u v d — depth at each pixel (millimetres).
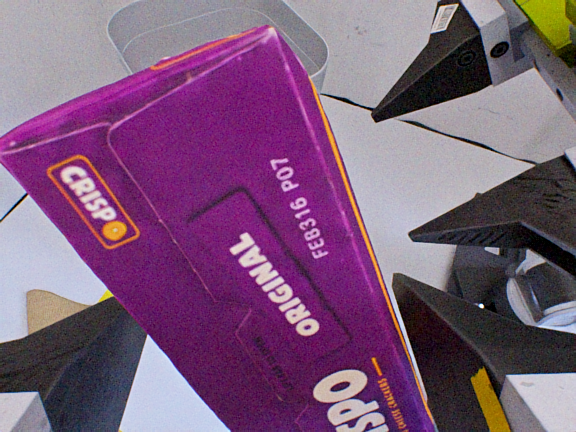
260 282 92
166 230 83
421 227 155
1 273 568
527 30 167
